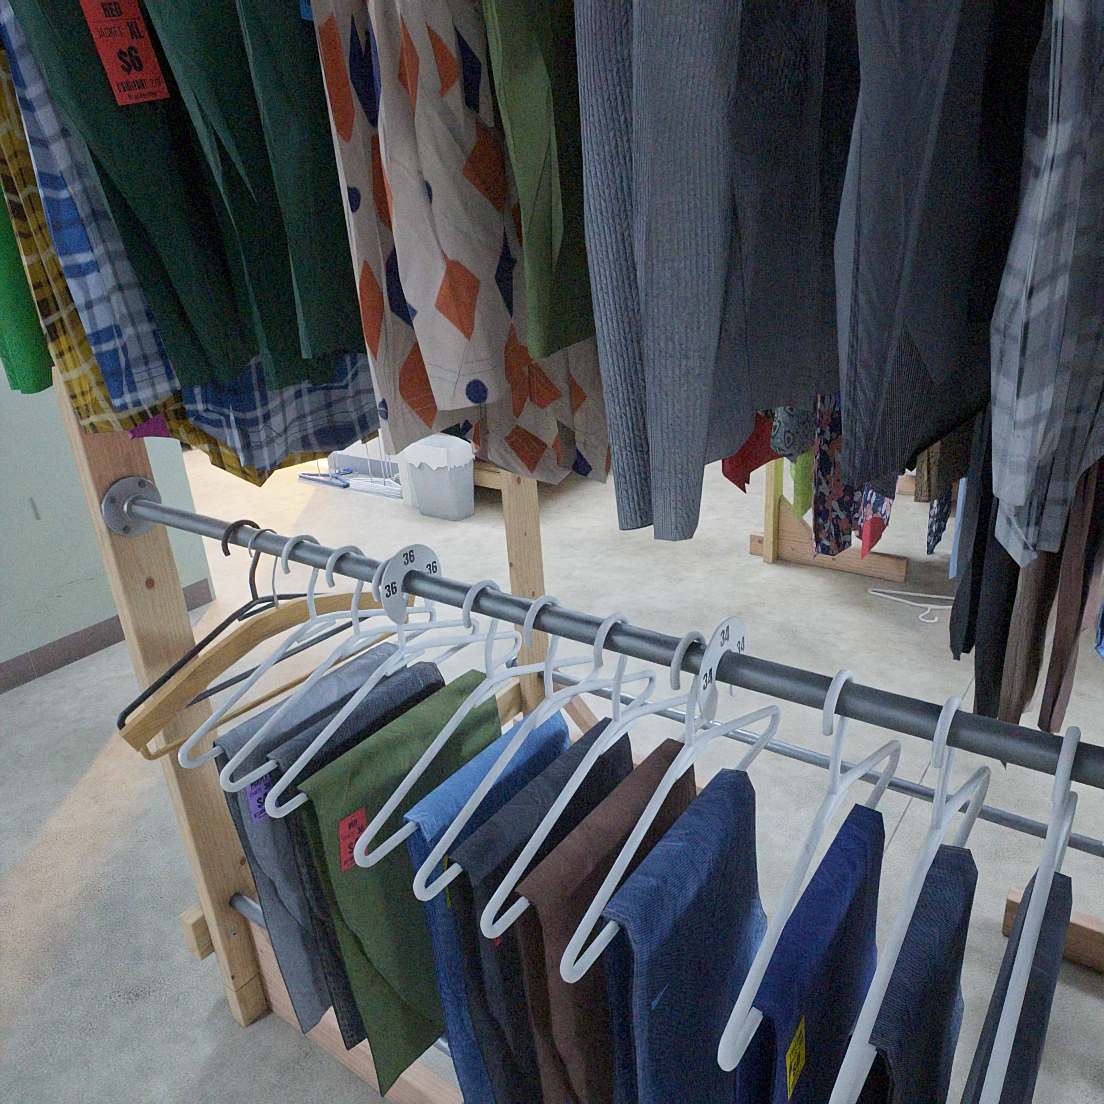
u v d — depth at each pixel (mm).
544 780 872
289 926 1122
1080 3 270
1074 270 330
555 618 795
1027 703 1474
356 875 948
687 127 341
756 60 399
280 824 1046
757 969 598
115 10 516
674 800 899
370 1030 1052
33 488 2795
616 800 836
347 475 4906
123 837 2108
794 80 409
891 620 2862
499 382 466
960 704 615
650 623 2962
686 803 927
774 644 2767
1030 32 455
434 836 834
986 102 339
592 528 3850
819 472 1380
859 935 790
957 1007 837
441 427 520
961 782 2081
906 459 369
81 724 2609
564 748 1003
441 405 463
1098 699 2361
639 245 352
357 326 516
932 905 689
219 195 613
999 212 495
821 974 687
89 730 2574
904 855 1871
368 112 437
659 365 370
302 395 792
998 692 1461
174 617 1326
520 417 531
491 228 438
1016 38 457
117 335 633
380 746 951
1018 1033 583
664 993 763
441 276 434
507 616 828
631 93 344
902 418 357
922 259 343
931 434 509
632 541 3672
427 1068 1389
